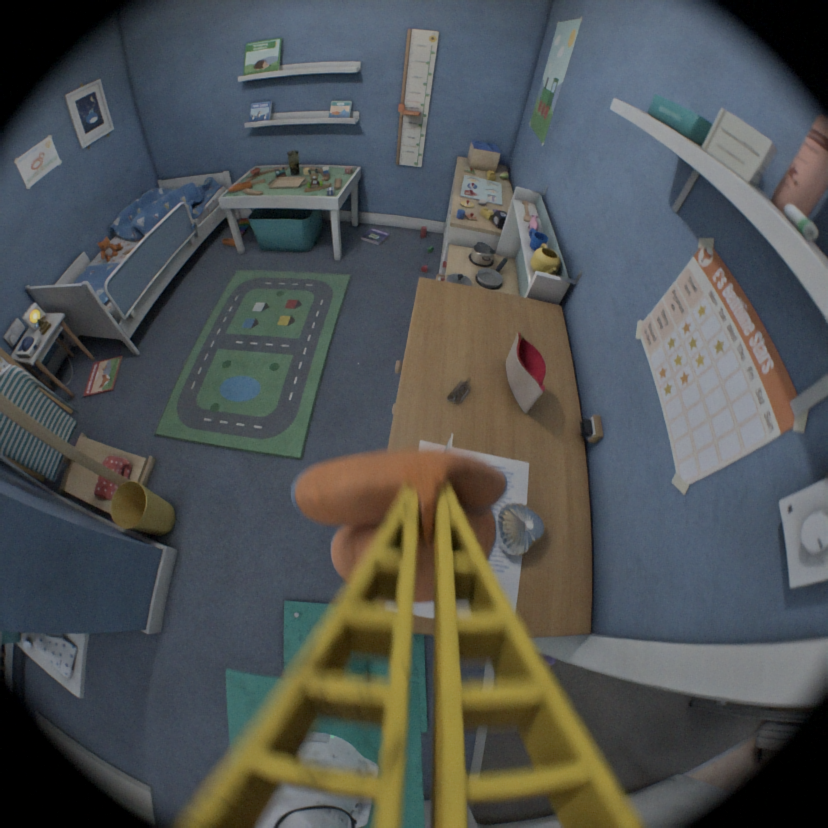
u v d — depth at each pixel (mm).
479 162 1621
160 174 1809
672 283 423
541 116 1118
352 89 1417
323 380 1554
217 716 771
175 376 1473
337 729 383
